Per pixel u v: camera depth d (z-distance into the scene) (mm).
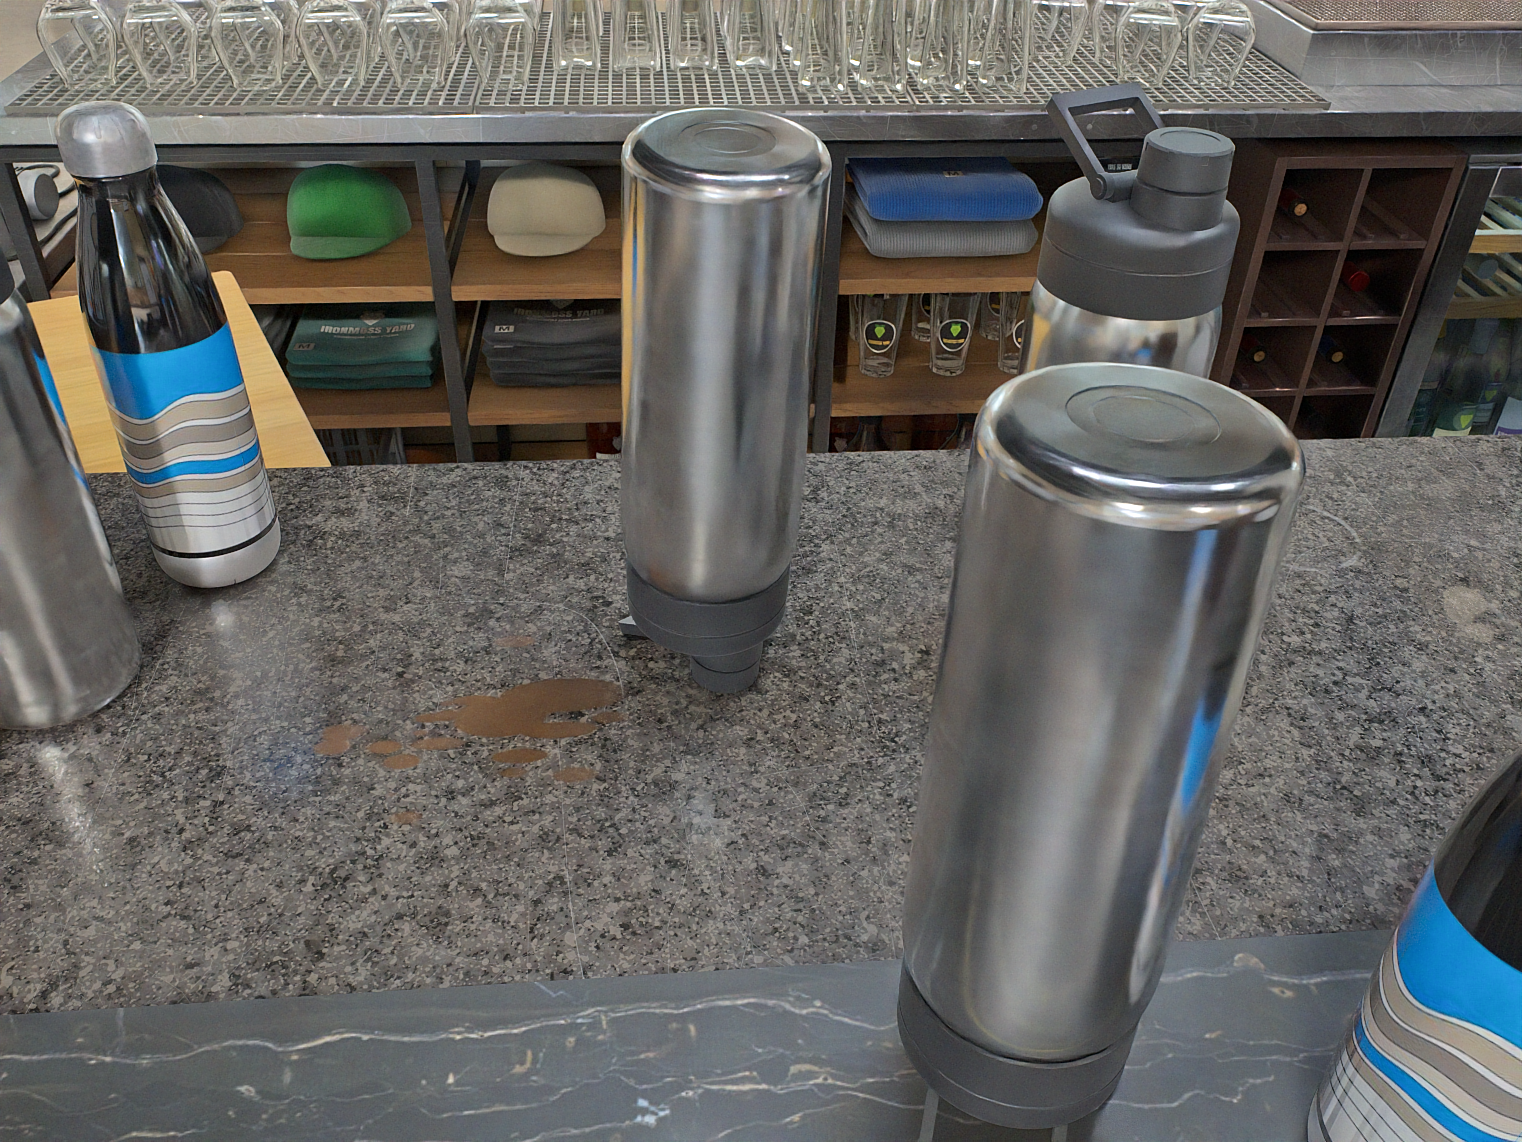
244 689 676
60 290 1875
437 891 571
